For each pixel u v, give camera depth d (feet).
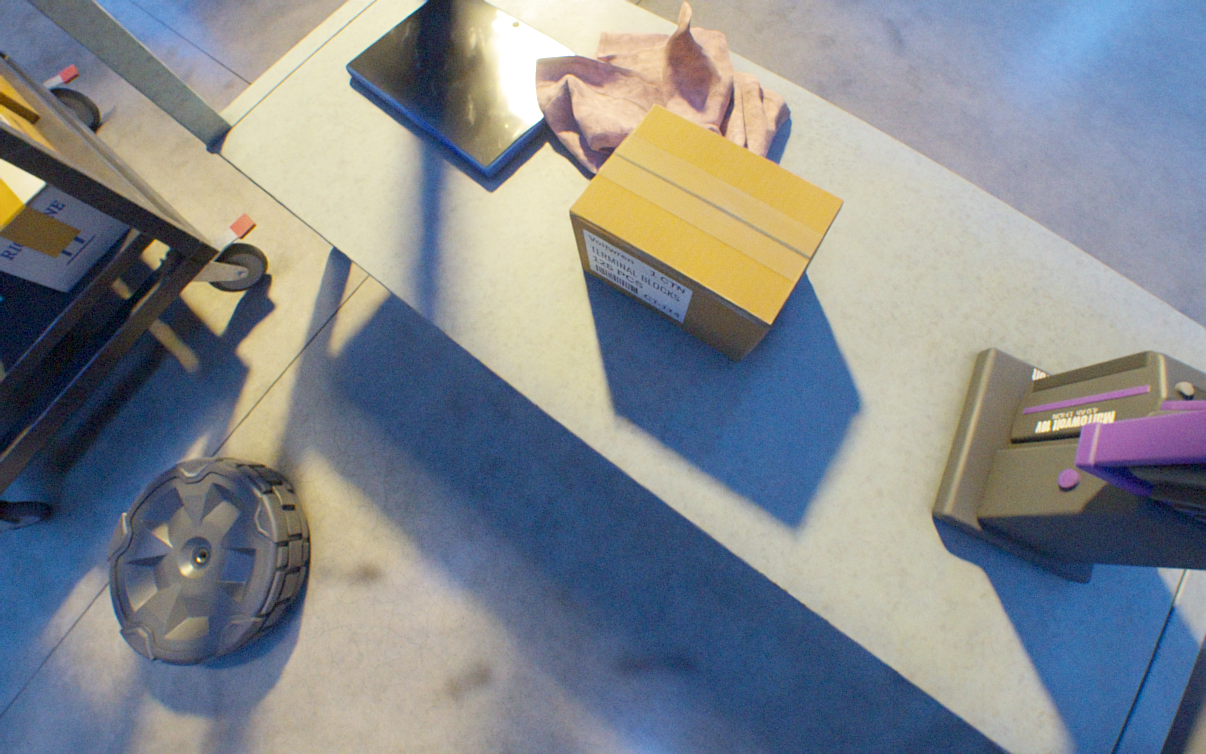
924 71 2.731
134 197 1.832
